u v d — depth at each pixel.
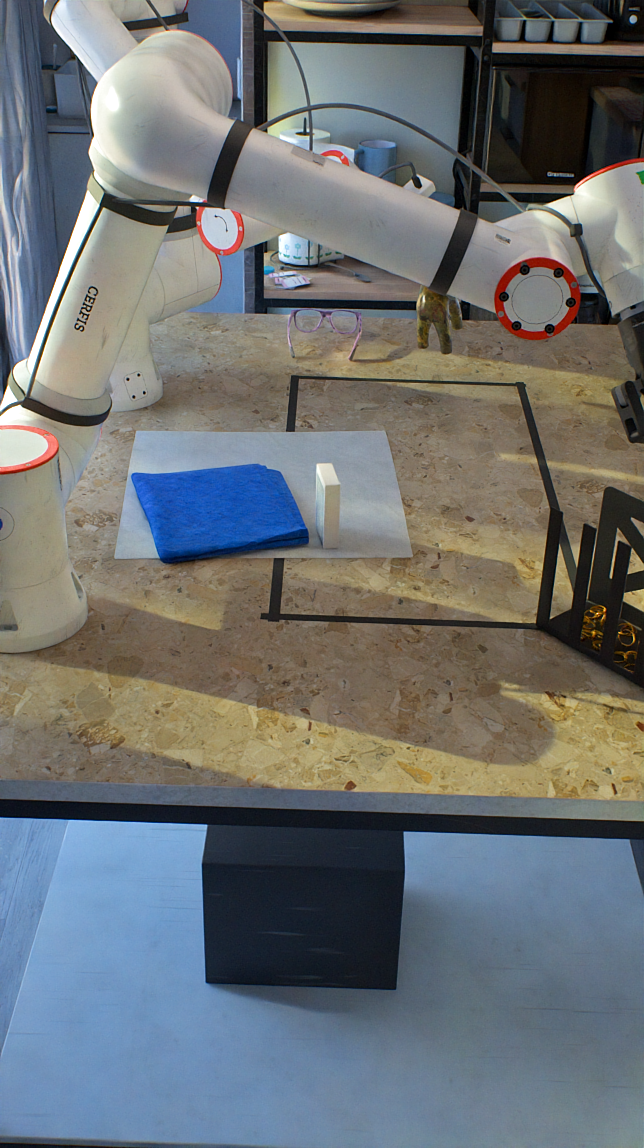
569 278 1.191
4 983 2.011
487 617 1.501
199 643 1.440
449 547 1.641
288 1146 1.524
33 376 1.411
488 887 1.897
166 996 1.710
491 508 1.735
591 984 1.745
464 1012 1.699
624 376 2.153
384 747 1.289
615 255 1.276
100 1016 1.679
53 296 1.406
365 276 2.929
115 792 1.239
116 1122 1.545
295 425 1.950
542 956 1.786
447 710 1.344
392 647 1.442
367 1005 1.705
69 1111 1.557
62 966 1.749
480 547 1.643
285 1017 1.685
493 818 1.257
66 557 1.434
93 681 1.373
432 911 1.853
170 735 1.297
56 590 1.420
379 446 1.892
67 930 1.805
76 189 3.762
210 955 1.701
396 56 2.888
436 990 1.730
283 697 1.357
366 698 1.359
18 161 3.363
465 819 1.259
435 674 1.400
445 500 1.752
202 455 1.851
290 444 1.890
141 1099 1.573
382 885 1.630
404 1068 1.621
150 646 1.432
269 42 2.870
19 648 1.413
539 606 1.465
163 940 1.794
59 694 1.352
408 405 2.026
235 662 1.410
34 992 1.710
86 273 1.367
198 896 1.867
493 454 1.880
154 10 1.775
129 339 1.945
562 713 1.345
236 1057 1.629
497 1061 1.634
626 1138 1.544
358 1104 1.575
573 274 1.191
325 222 1.188
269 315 2.366
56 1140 1.526
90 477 1.785
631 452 1.898
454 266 1.197
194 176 1.176
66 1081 1.593
